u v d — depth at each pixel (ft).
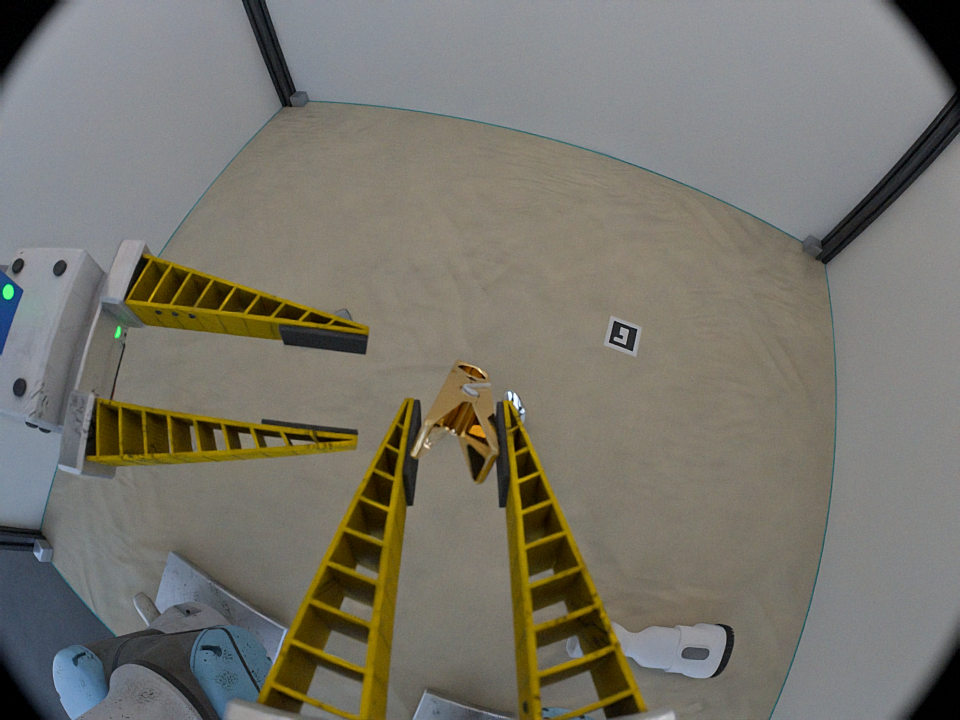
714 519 1.323
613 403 1.491
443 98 1.988
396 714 1.076
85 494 1.301
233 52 1.581
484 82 1.808
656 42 1.263
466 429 0.404
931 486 0.757
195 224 1.841
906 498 0.867
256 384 1.512
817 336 1.607
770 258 1.769
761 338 1.596
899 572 0.763
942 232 0.835
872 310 1.318
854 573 0.990
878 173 1.164
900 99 0.784
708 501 1.349
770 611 1.168
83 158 1.064
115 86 1.031
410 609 1.228
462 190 1.866
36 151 0.803
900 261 1.127
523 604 0.235
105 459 0.291
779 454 1.404
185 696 0.489
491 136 2.026
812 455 1.395
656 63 1.362
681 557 1.278
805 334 1.609
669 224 1.815
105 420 0.312
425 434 0.331
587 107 1.747
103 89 0.978
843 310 1.559
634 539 1.310
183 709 0.460
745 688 1.052
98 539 1.232
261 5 1.469
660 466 1.403
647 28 1.218
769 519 1.309
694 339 1.589
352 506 0.296
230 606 1.152
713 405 1.485
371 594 0.257
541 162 1.949
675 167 1.861
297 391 1.503
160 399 1.482
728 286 1.692
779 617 1.153
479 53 1.640
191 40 1.275
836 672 0.808
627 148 1.888
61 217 1.076
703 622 1.180
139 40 0.998
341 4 1.481
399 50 1.729
